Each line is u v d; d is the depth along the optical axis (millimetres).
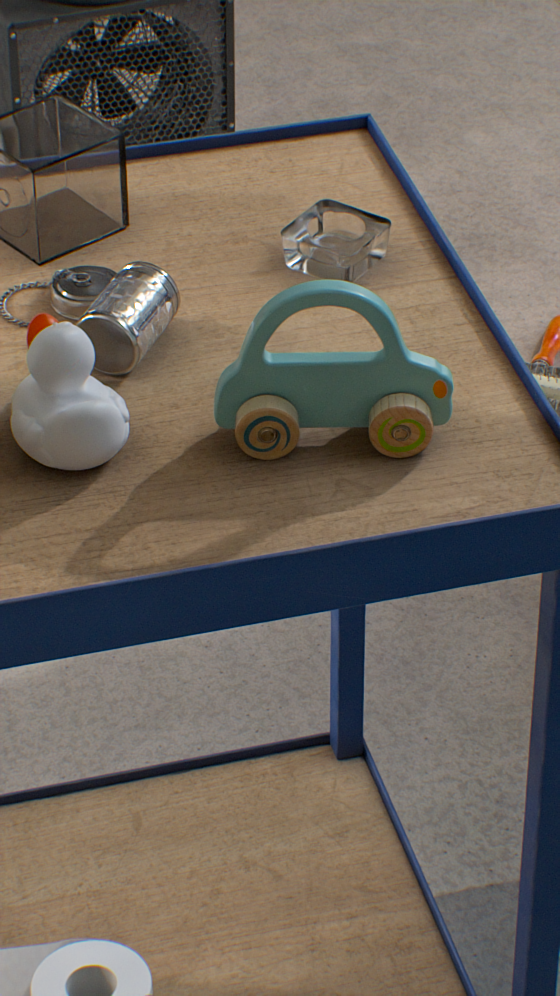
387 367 1544
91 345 1542
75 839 2176
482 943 2313
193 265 1747
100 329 1617
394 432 1551
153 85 3645
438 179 3428
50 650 1468
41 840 2175
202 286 1725
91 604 1456
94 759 2510
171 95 3283
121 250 1763
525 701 2579
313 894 2123
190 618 1482
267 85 3644
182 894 2124
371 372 1546
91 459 1537
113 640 1476
